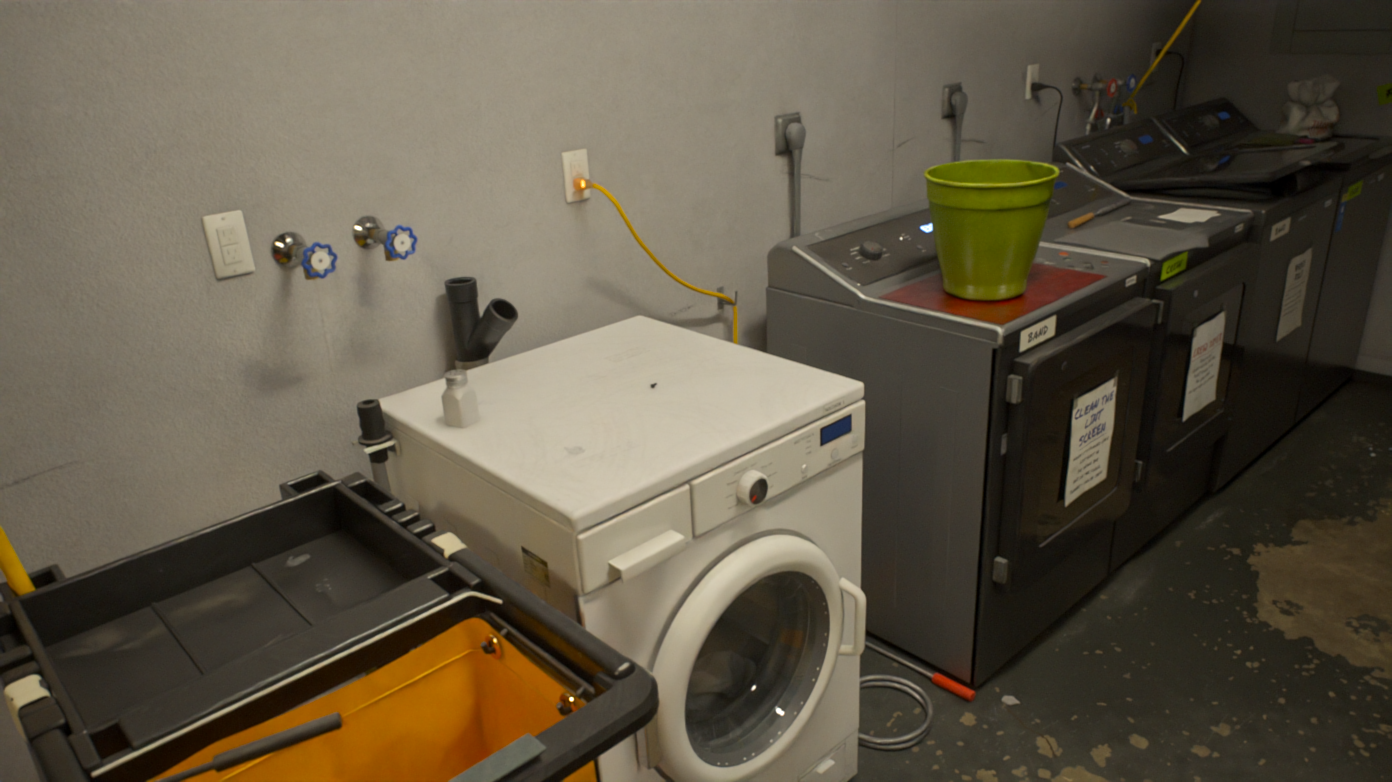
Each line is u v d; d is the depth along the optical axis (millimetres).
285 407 1944
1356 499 3284
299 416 1968
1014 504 2297
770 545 1752
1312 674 2507
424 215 2043
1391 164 3747
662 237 2500
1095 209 3099
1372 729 2322
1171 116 3857
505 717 1273
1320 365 3782
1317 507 3250
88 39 1577
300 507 1526
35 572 1360
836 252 2531
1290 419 3690
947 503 2379
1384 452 3576
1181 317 2649
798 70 2682
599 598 1541
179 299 1764
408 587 1272
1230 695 2451
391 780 1225
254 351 1876
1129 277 2480
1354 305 3896
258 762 1100
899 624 2626
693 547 1662
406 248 1881
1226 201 3097
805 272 2499
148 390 1767
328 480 1574
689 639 1644
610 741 1026
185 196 1729
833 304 2462
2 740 1749
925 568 2497
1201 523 3195
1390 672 2499
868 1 2804
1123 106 3843
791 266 2529
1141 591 2870
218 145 1744
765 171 2693
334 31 1830
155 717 1065
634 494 1530
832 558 1955
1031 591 2570
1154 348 2663
